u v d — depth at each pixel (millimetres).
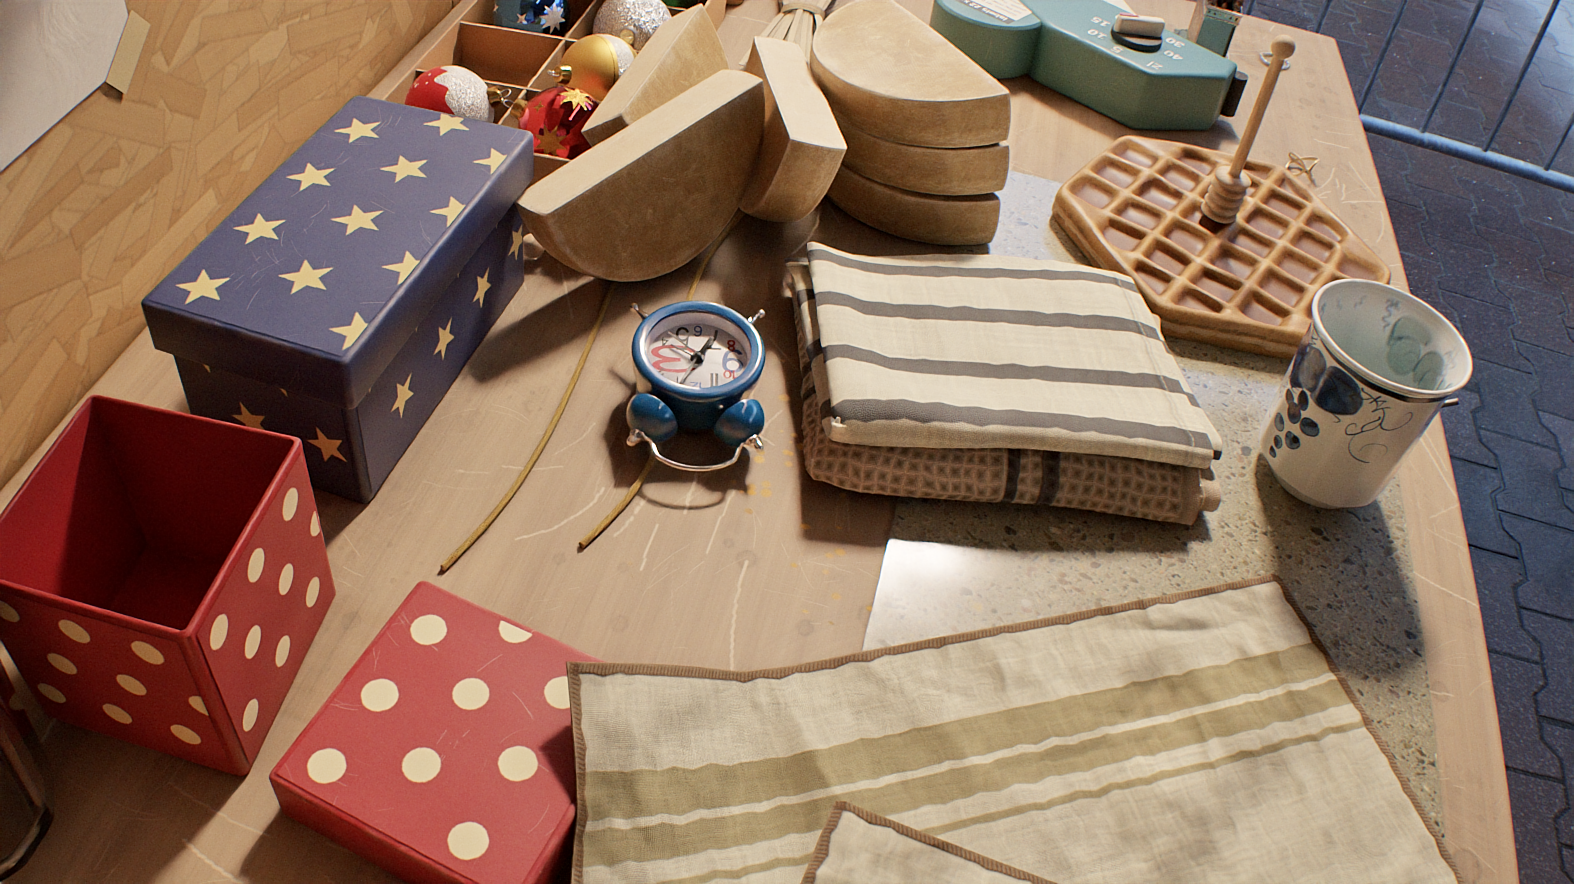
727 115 571
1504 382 1892
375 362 449
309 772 378
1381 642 445
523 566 470
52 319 504
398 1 735
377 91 724
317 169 513
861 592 464
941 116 567
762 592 464
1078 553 477
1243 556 476
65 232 497
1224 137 720
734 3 816
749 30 791
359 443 466
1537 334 1992
